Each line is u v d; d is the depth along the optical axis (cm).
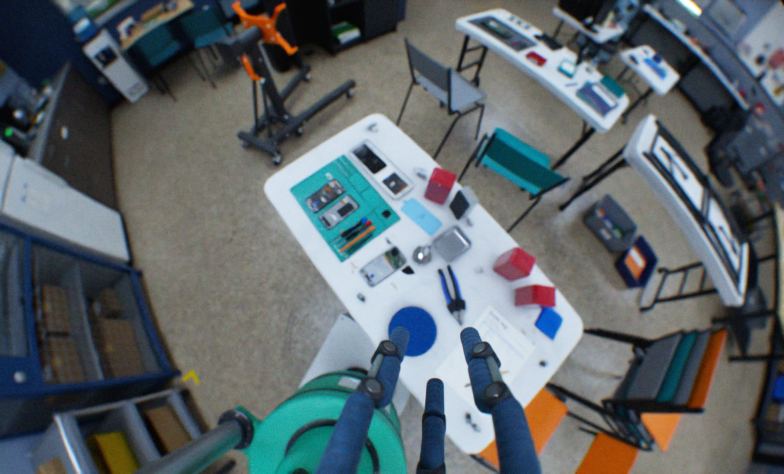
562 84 110.0
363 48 229.8
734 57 127.0
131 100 216.5
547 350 67.3
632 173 179.2
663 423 59.2
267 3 170.2
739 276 64.8
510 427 8.0
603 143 189.9
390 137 94.1
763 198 117.0
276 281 149.4
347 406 10.4
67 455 40.9
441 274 74.4
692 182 87.0
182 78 228.5
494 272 76.0
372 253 78.4
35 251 78.4
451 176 73.9
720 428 89.9
